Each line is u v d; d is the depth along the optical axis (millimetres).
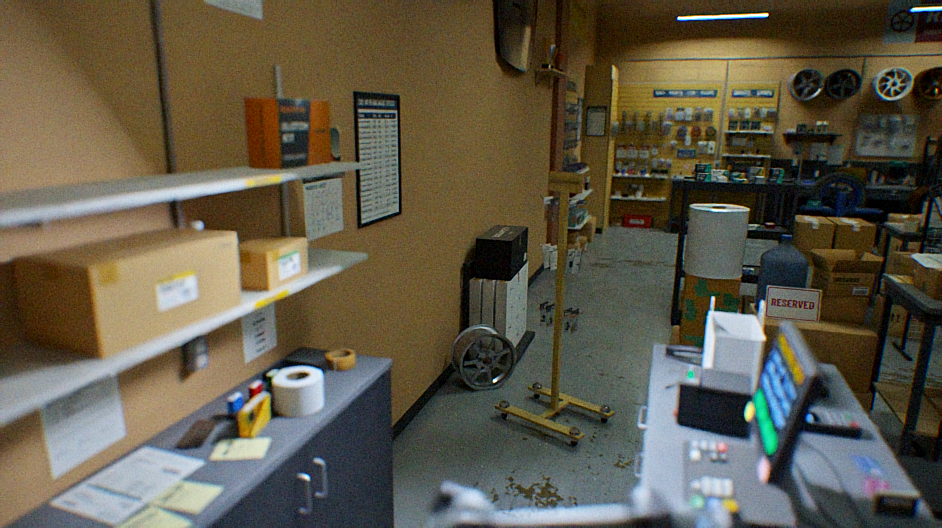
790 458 1240
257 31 2088
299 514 1836
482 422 3738
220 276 1575
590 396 4103
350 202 2800
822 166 9619
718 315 2149
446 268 4120
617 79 10192
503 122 5167
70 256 1331
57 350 1331
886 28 8953
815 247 5426
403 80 3225
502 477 3169
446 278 4137
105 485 1554
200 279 1512
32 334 1351
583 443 3509
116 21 1567
